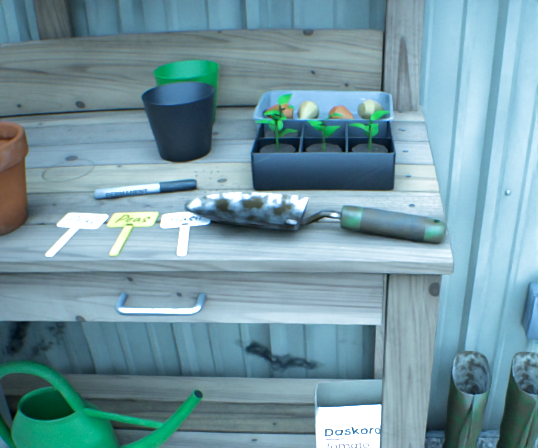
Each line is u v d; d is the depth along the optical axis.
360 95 1.083
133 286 0.760
